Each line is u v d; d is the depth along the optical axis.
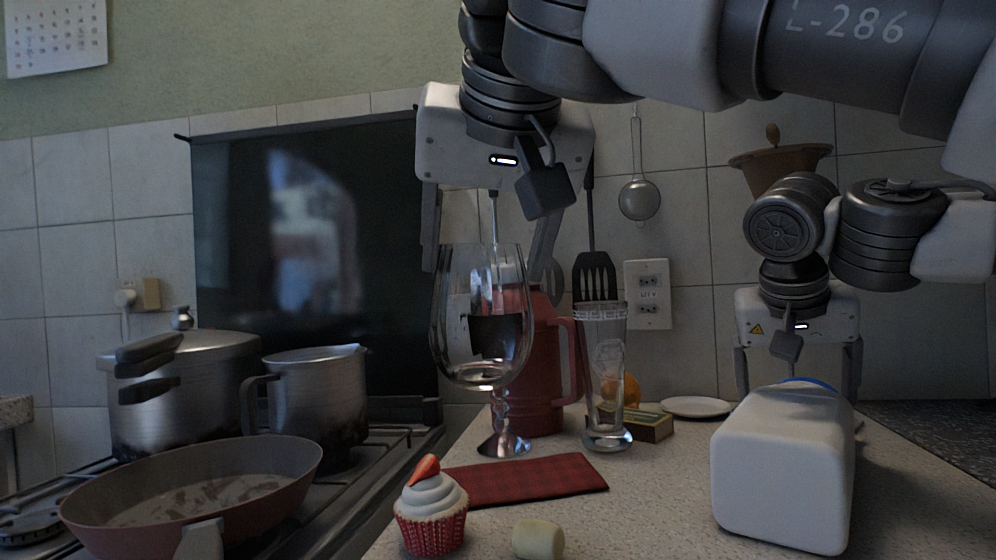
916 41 0.129
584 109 0.334
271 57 1.023
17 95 1.145
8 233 1.147
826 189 0.483
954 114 0.130
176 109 1.068
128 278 1.043
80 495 0.522
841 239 0.456
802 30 0.146
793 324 0.502
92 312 1.110
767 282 0.523
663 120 0.880
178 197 1.063
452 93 0.321
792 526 0.422
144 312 1.087
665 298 0.856
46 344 1.137
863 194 0.437
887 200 0.420
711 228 0.870
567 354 0.921
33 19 1.119
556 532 0.421
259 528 0.493
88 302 1.111
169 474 0.617
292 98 1.018
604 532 0.470
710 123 0.866
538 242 0.387
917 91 0.131
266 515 0.493
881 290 0.446
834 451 0.405
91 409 1.118
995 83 0.114
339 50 0.996
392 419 0.987
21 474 1.158
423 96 0.317
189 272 1.063
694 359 0.881
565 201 0.269
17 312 1.148
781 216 0.472
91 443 1.121
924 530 0.443
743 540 0.444
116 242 1.094
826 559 0.409
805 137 0.839
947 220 0.404
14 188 1.140
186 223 1.062
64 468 1.136
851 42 0.139
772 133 0.599
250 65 1.032
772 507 0.431
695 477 0.577
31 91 1.137
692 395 0.883
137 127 1.077
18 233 1.142
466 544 0.464
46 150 1.122
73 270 1.117
